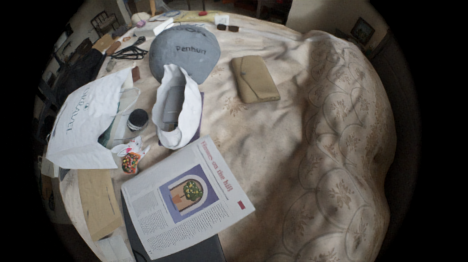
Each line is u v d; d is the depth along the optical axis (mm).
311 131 345
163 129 347
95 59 456
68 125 207
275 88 382
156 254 197
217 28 578
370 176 244
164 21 582
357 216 142
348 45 342
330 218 161
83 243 281
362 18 364
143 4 1891
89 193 251
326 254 122
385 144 231
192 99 301
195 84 330
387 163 240
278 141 344
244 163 327
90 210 224
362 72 270
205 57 427
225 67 458
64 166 233
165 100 367
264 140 350
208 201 255
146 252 201
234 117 377
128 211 244
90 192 253
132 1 1560
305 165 301
